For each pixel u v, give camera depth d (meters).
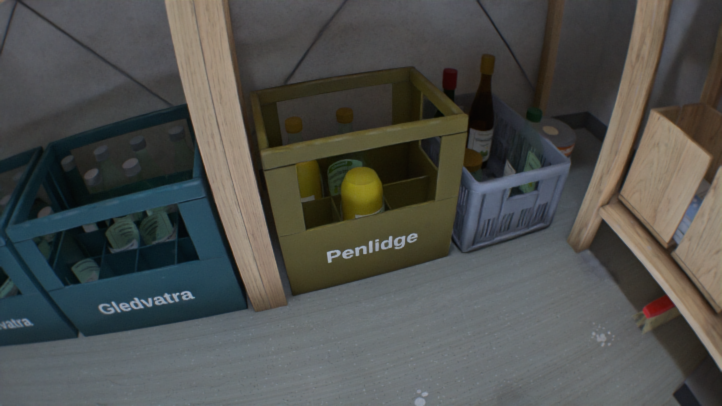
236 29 0.815
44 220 0.529
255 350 0.725
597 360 0.655
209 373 0.682
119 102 0.822
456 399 0.635
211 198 0.655
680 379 0.576
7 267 0.550
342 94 0.996
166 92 0.850
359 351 0.722
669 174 0.618
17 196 0.594
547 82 1.099
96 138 0.758
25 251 0.546
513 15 0.975
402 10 0.896
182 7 0.414
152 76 0.815
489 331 0.738
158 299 0.711
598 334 0.700
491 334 0.733
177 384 0.659
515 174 0.785
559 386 0.628
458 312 0.778
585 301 0.767
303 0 0.818
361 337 0.746
